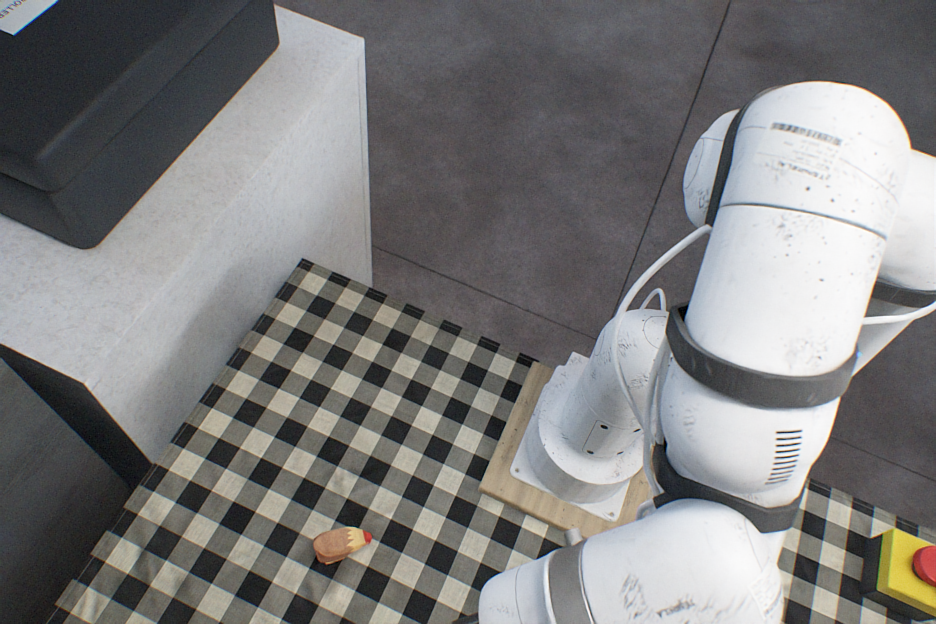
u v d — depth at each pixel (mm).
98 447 994
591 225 2095
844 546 793
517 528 766
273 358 841
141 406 838
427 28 2473
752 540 337
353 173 1190
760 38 2639
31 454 665
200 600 699
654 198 2175
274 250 1014
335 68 978
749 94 2468
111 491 837
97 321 746
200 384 963
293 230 1049
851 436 1820
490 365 865
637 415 431
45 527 735
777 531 385
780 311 313
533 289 1956
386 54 2384
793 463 318
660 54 2530
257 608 701
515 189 2138
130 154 775
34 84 700
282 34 1002
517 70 2410
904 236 391
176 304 820
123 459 988
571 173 2194
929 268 401
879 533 805
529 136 2257
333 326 871
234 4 843
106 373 743
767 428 311
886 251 398
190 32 788
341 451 790
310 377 833
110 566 706
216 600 701
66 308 750
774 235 315
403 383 841
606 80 2430
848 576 776
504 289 1947
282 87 949
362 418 813
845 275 310
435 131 2227
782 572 771
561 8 2607
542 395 827
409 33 2450
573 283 1981
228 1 830
